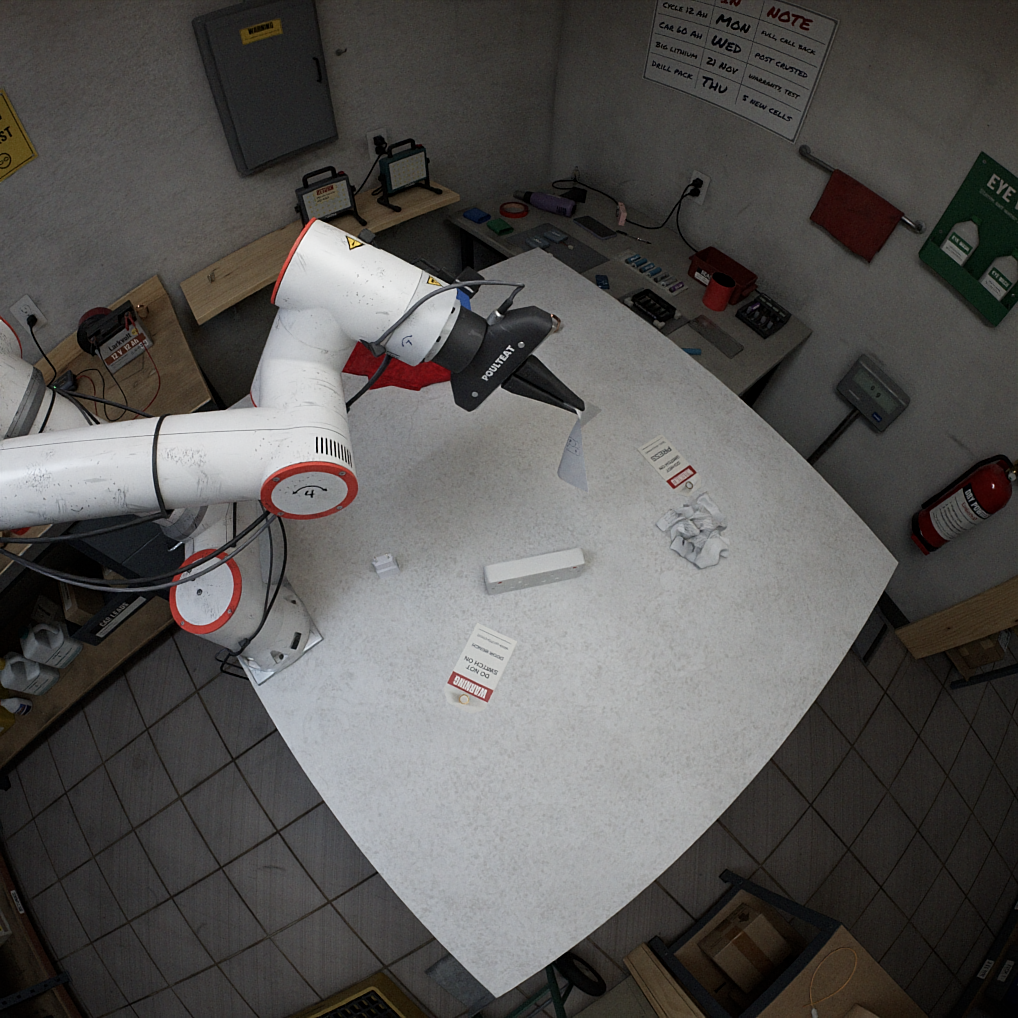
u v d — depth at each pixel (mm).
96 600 1356
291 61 772
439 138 1344
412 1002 1022
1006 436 873
